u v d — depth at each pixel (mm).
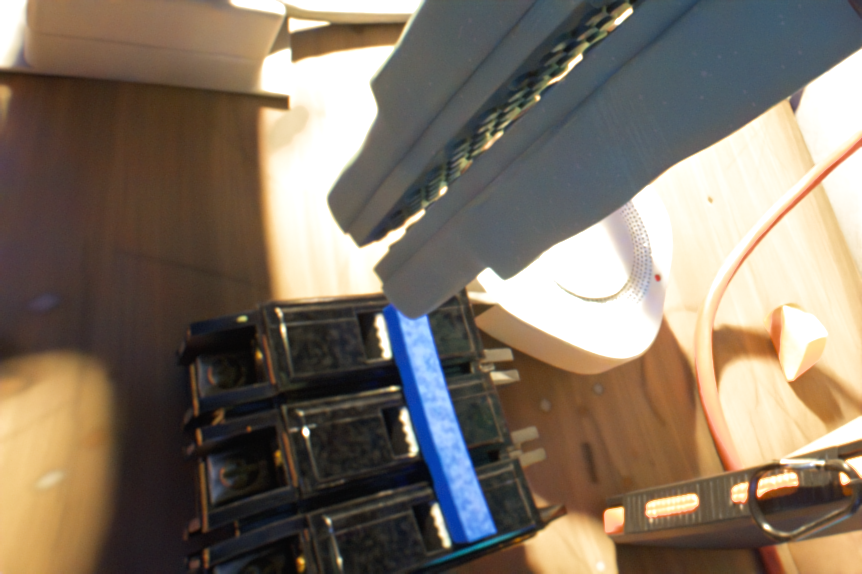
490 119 79
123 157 159
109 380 134
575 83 66
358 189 90
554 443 234
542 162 70
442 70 72
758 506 179
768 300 377
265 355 128
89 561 121
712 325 318
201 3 160
